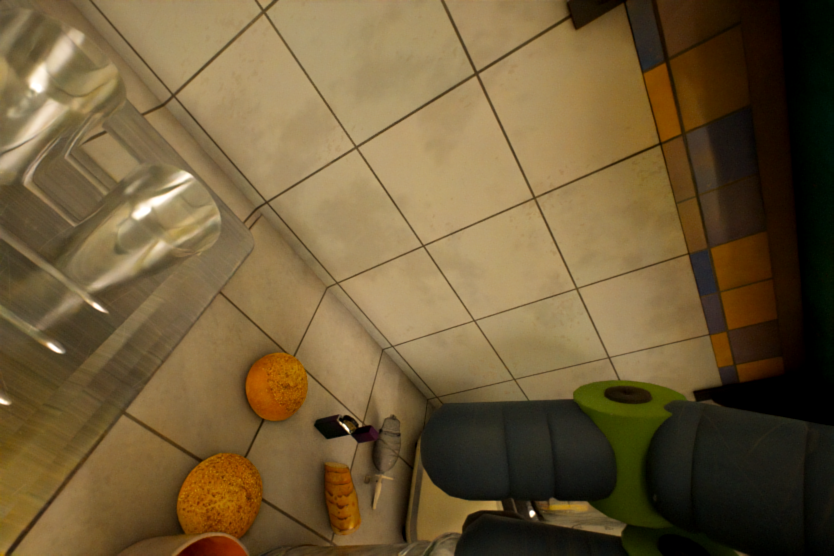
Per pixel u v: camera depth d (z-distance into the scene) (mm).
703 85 361
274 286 505
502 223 482
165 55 418
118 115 399
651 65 357
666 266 485
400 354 669
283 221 531
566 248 491
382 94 409
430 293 572
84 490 283
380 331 640
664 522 50
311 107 429
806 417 524
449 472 55
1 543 239
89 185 359
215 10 384
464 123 415
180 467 341
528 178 442
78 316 318
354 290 591
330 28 379
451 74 388
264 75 415
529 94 388
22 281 296
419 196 476
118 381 321
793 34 322
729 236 447
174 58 418
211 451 368
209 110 449
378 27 372
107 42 418
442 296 572
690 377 598
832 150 330
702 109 373
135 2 390
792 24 319
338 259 558
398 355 671
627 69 363
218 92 434
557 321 568
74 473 280
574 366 622
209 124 459
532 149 421
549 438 54
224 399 396
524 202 461
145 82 440
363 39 380
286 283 525
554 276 520
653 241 467
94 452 295
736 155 393
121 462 307
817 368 529
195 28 397
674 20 335
